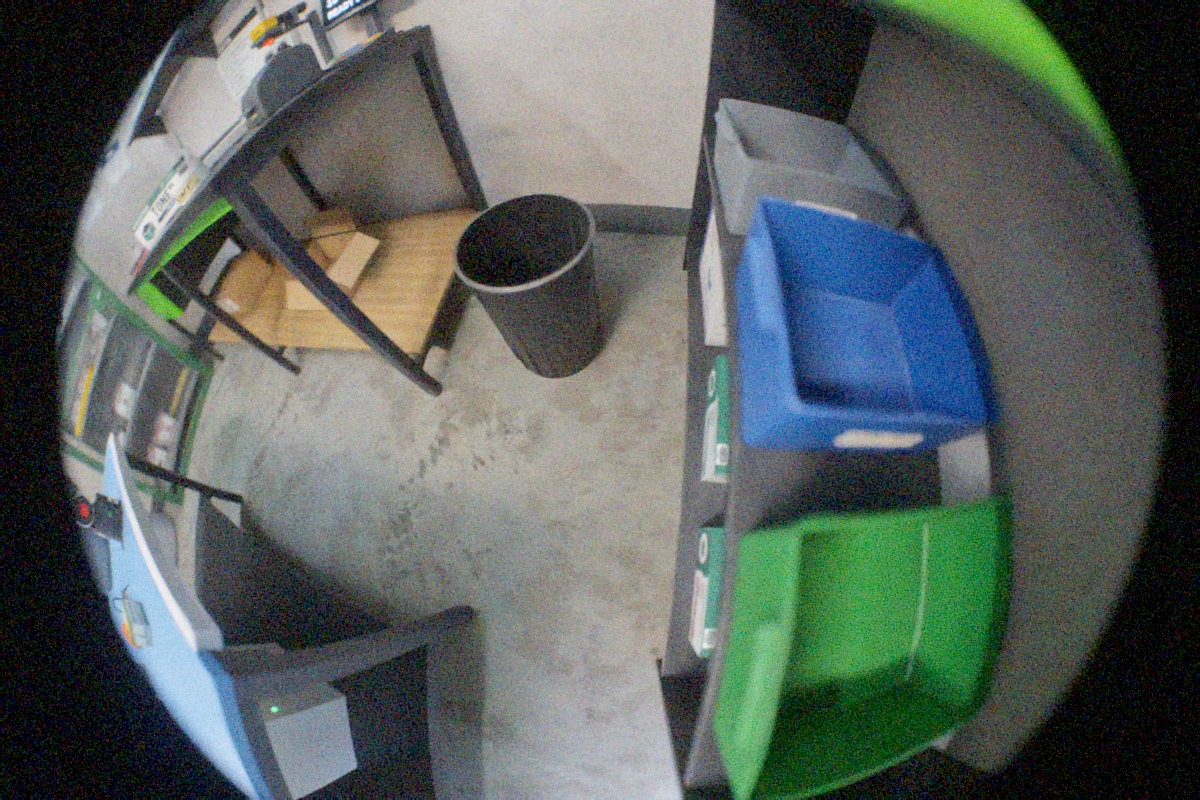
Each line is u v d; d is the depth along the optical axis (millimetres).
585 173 1003
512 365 1022
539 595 747
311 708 285
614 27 545
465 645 681
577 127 844
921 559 283
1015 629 105
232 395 1053
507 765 500
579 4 485
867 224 326
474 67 642
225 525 570
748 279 384
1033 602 98
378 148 859
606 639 693
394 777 298
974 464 267
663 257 1174
